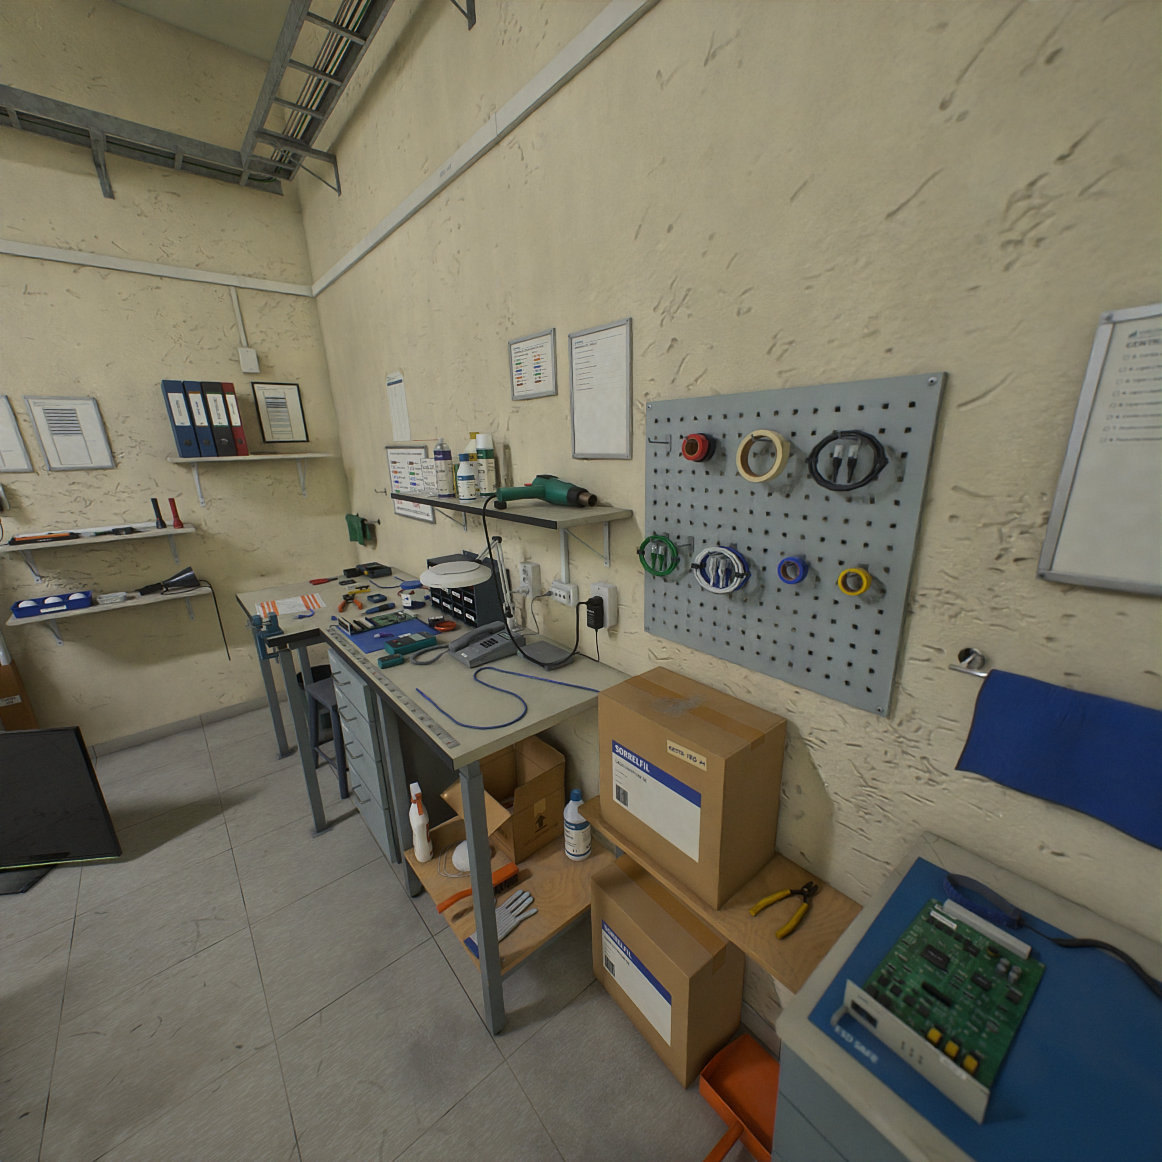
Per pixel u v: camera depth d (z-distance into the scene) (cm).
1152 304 61.1
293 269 286.5
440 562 205.8
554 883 162.8
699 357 110.7
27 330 232.0
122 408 255.3
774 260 94.7
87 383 246.4
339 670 187.6
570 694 140.0
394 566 289.1
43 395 238.7
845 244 85.5
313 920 177.5
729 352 105.1
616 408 131.6
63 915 184.4
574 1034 141.3
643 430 127.0
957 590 83.3
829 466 92.8
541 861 171.2
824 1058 60.7
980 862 86.6
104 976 162.7
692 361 112.3
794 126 88.0
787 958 97.7
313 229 274.7
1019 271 70.6
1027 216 69.1
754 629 112.1
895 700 94.2
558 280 139.4
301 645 197.0
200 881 195.4
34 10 217.7
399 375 230.4
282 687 326.7
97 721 274.1
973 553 80.7
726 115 96.3
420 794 164.3
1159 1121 55.2
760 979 135.3
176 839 216.7
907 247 79.3
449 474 172.3
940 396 78.9
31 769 190.0
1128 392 64.0
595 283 129.3
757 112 92.1
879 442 82.7
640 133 110.9
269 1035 144.4
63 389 242.1
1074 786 71.2
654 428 122.0
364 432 280.9
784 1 85.7
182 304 261.3
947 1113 55.7
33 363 235.0
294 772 257.0
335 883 191.7
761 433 96.4
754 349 101.0
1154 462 63.5
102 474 255.7
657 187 110.3
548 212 137.0
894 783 97.5
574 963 159.8
